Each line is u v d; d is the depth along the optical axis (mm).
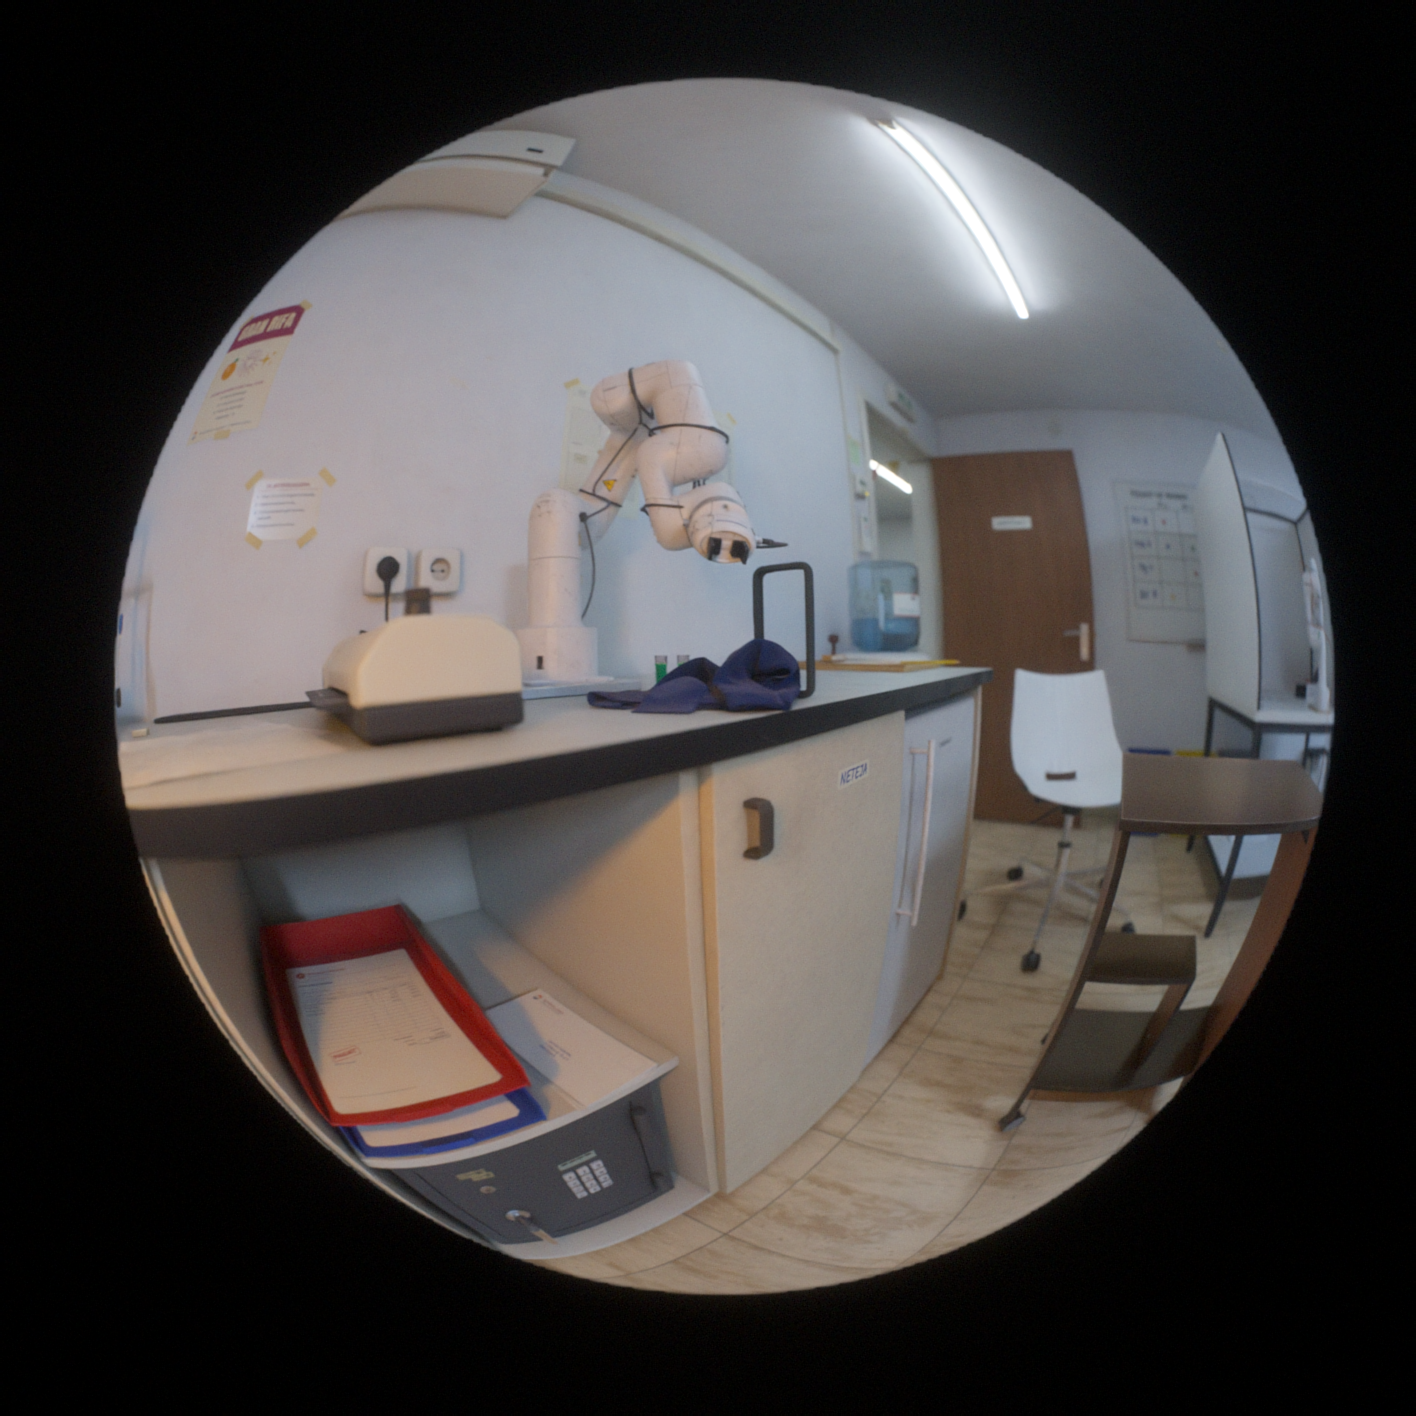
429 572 741
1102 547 2212
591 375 984
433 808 245
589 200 819
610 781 339
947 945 1242
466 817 261
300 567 584
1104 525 2181
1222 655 1258
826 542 1728
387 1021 372
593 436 1009
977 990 1159
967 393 2331
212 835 134
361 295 518
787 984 563
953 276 1294
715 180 898
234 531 464
